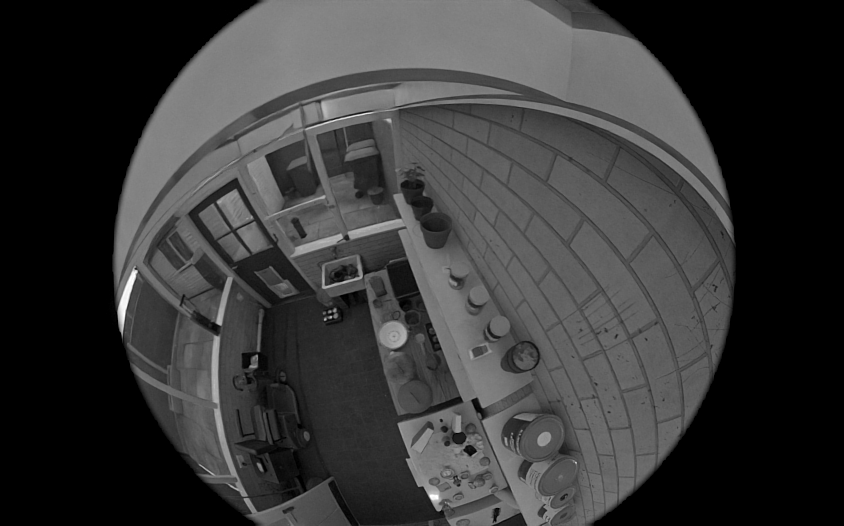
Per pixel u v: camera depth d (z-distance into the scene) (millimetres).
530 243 417
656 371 100
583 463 184
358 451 1263
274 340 2012
